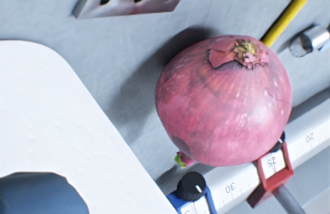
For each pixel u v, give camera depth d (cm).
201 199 54.5
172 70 32.9
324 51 53.1
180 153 39.0
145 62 33.7
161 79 33.5
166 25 31.7
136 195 22.7
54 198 7.9
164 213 23.4
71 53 28.2
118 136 25.7
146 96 37.5
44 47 25.9
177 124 32.3
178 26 32.6
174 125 32.5
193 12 32.3
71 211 7.9
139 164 25.6
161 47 33.4
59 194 7.9
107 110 35.7
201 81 31.4
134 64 33.0
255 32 39.8
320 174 88.4
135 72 33.9
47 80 24.0
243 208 83.5
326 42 45.2
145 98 37.6
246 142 31.7
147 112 39.6
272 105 31.6
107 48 29.9
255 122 31.3
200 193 51.7
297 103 62.2
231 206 58.8
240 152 32.0
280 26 40.2
